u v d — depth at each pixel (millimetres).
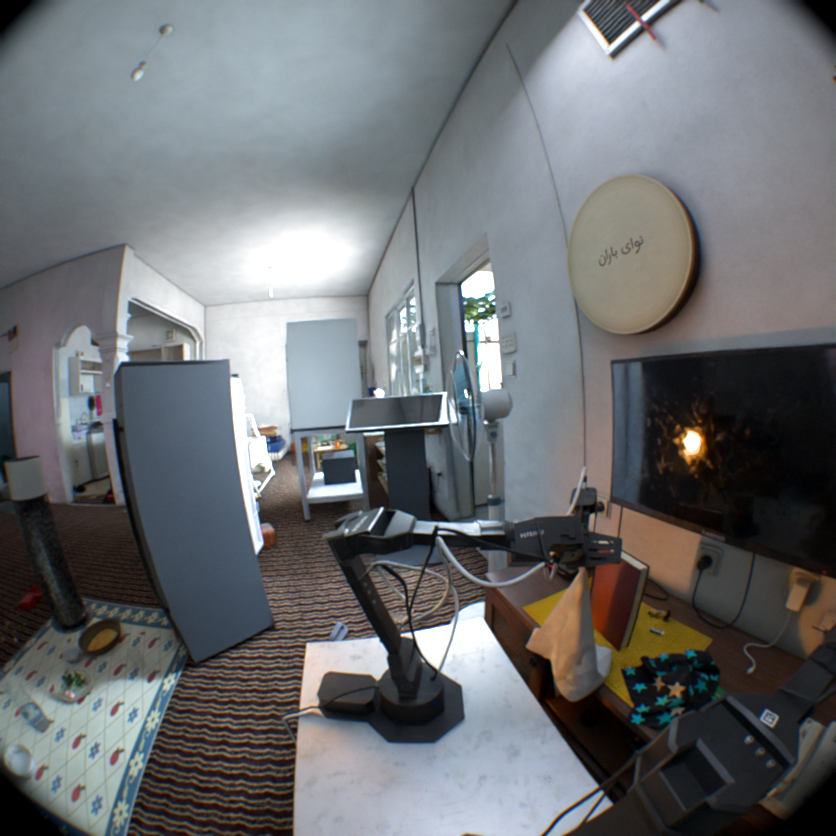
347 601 1564
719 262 513
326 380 2731
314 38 1001
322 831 171
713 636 428
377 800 247
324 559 2050
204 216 2700
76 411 3601
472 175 1680
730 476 471
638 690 378
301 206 2983
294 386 2670
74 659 583
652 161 604
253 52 984
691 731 77
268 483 4023
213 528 1111
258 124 1648
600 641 565
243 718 700
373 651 646
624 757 340
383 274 4795
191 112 1289
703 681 316
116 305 2653
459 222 1959
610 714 491
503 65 1085
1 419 2597
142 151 1433
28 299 2136
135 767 289
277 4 685
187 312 4916
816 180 188
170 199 2198
